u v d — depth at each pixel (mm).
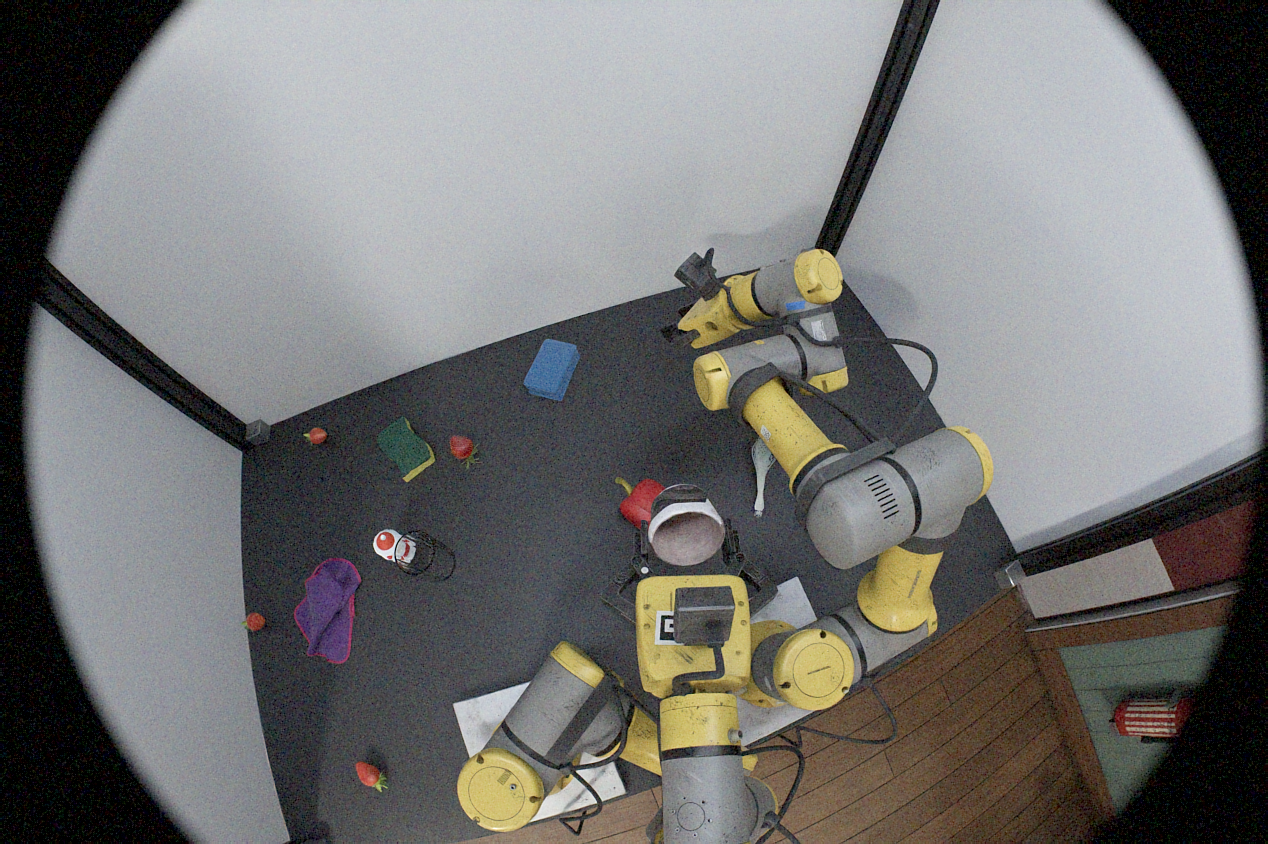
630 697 429
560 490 745
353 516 709
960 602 653
